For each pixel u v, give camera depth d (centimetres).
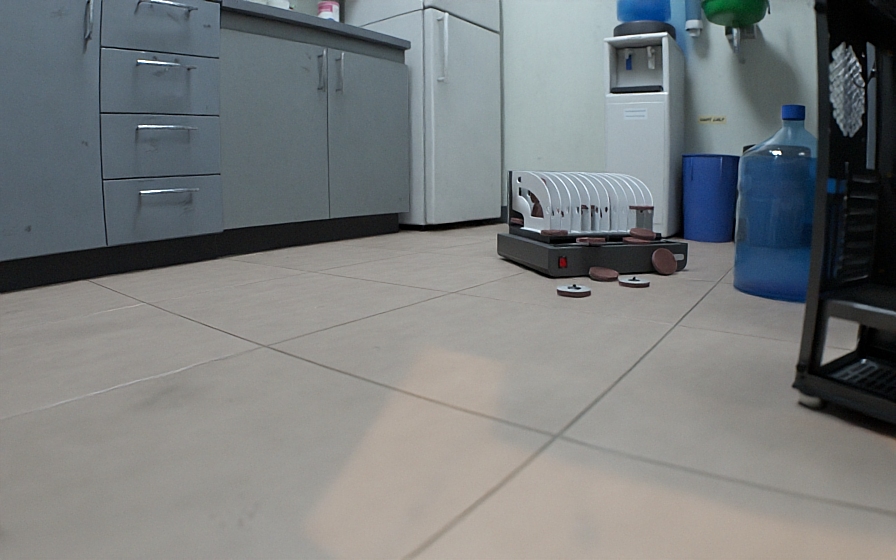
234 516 36.9
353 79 215.1
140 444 46.9
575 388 62.7
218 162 169.0
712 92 228.0
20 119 115.6
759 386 60.0
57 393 57.6
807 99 201.9
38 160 121.4
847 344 73.9
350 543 34.6
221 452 46.7
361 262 163.8
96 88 131.6
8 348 74.2
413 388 63.6
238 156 176.9
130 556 30.9
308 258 174.2
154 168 150.7
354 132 219.6
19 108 114.8
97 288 126.2
